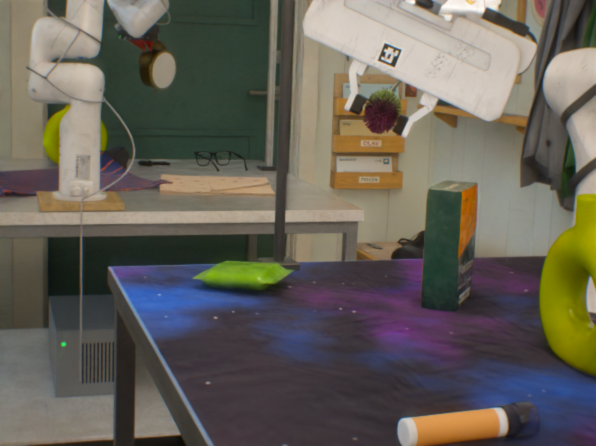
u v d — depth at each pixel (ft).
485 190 11.741
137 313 4.740
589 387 3.922
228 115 12.380
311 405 3.615
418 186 13.023
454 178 12.489
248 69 12.357
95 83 7.821
